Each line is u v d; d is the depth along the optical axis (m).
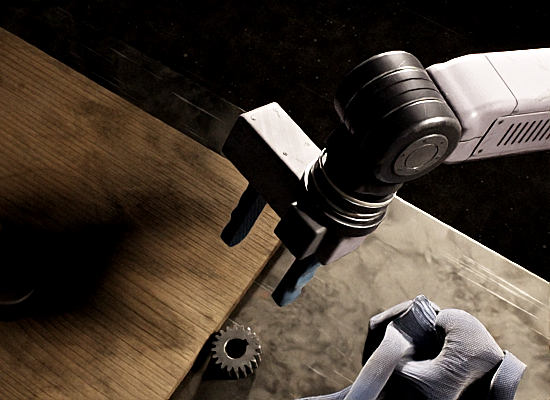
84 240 1.024
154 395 0.951
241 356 0.952
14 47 1.130
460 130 0.738
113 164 1.058
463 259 0.997
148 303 0.990
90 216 1.034
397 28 2.189
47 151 1.070
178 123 1.086
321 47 2.183
